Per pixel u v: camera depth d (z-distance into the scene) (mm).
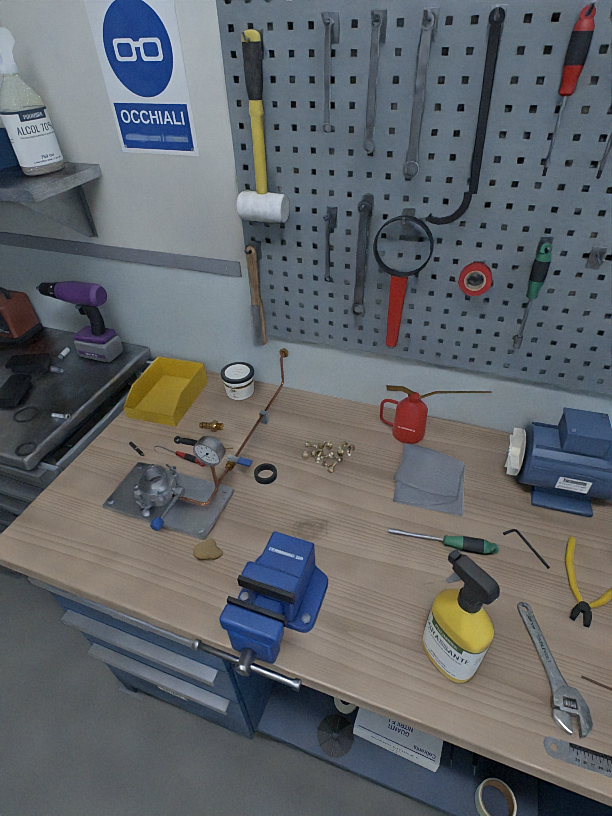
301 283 1108
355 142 877
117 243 1249
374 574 903
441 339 1092
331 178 933
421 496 1035
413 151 819
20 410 1236
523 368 1065
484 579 615
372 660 785
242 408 1293
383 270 1016
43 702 1562
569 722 697
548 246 844
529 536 955
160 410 1292
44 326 1582
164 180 1084
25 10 954
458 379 1144
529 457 962
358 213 924
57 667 1645
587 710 707
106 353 1371
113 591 895
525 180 820
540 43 704
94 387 1306
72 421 1216
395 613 844
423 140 836
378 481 1079
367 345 1153
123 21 899
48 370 1376
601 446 905
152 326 1400
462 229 907
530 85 738
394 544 952
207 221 1112
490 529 971
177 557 946
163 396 1338
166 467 1134
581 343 965
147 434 1226
